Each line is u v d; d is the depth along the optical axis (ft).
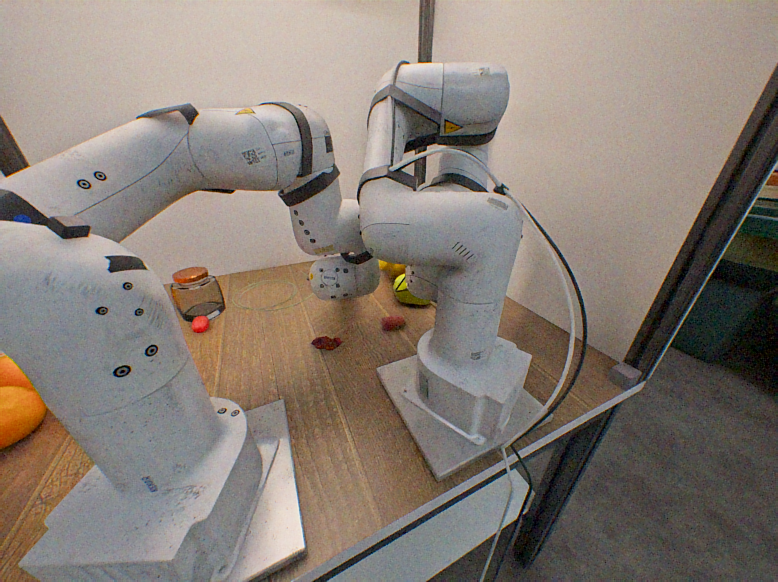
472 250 0.919
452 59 2.323
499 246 0.910
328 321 1.984
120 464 0.680
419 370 1.258
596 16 1.395
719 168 1.132
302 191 1.215
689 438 3.703
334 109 2.476
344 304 2.188
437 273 1.292
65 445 1.190
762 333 5.581
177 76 1.991
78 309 0.517
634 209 1.407
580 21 1.459
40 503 1.004
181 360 0.725
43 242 0.516
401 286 2.076
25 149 1.847
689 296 1.230
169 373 0.687
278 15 2.076
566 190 1.691
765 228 3.812
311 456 1.141
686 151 1.205
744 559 2.660
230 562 0.816
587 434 1.685
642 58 1.273
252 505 0.937
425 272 1.293
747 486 3.206
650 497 3.096
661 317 1.335
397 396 1.353
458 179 1.360
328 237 1.360
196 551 0.724
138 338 0.606
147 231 2.286
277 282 2.525
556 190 1.747
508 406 1.128
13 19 1.632
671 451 3.548
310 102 2.380
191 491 0.769
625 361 1.495
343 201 1.393
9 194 0.649
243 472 0.885
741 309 4.405
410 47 2.524
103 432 0.629
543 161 1.785
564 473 1.901
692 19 1.122
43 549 0.666
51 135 1.867
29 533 0.930
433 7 2.386
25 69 1.718
